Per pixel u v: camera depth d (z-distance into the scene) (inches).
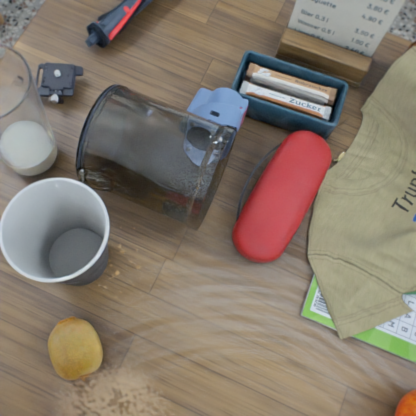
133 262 19.36
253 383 18.17
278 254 18.71
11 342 18.14
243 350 18.52
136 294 18.97
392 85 20.47
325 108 20.66
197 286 19.20
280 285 19.40
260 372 18.31
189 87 22.06
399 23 60.75
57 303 18.69
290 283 19.45
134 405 17.69
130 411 17.62
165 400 17.80
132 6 22.15
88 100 21.55
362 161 21.26
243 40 23.04
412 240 18.78
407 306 19.00
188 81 22.15
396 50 23.36
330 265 19.40
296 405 18.01
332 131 20.77
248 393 18.04
